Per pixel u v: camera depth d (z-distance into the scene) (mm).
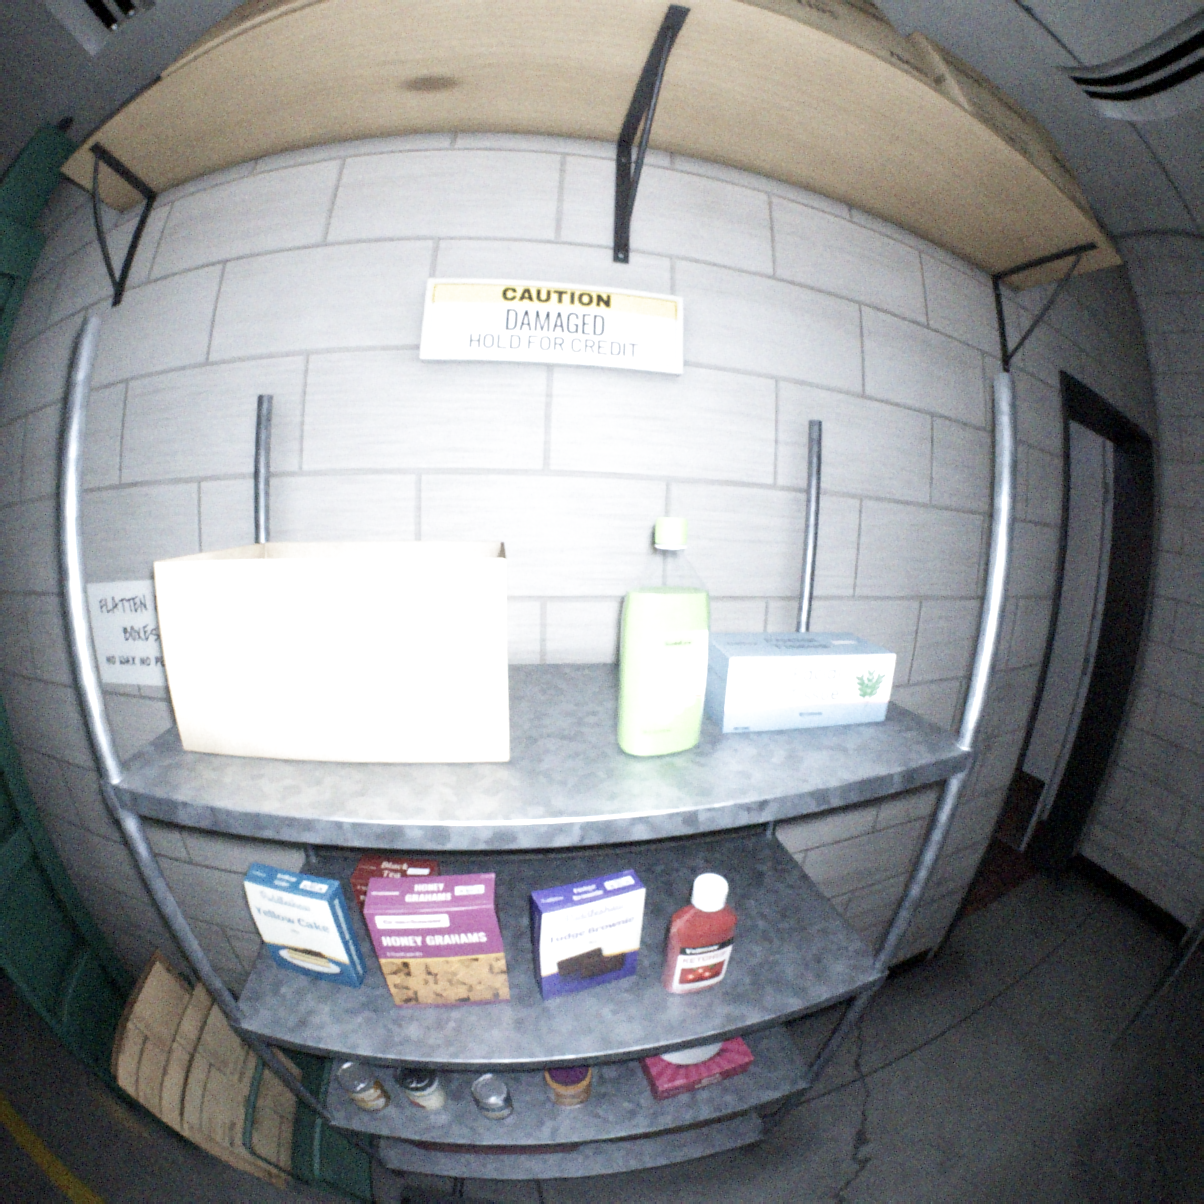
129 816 292
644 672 449
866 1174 412
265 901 449
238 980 779
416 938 452
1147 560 1184
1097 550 1458
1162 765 1064
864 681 530
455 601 412
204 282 569
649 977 558
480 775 419
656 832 377
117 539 609
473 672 425
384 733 415
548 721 548
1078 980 781
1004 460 401
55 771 615
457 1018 464
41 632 580
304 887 462
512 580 759
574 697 627
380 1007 457
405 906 450
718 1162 624
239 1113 376
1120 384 1016
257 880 453
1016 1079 500
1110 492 1462
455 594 411
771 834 887
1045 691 1728
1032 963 1016
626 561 788
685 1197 501
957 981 1096
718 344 756
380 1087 499
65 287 456
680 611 447
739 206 718
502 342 673
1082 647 1534
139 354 562
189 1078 335
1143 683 1265
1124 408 1034
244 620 370
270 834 317
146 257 519
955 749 451
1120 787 1291
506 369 704
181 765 347
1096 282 942
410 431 693
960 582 937
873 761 444
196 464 628
